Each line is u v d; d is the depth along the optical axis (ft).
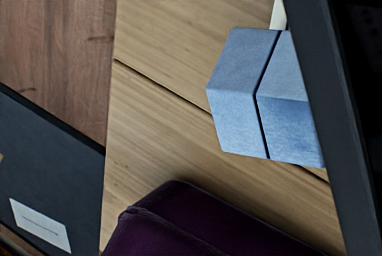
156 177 1.449
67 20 5.552
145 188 1.488
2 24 6.053
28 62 6.111
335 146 0.353
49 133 6.431
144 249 1.265
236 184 1.327
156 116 1.356
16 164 7.034
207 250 1.253
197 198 1.350
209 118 1.281
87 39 5.532
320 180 1.210
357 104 0.333
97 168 6.282
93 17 5.369
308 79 0.345
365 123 0.338
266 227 1.307
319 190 1.218
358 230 0.371
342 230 0.384
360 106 0.334
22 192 7.246
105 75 5.625
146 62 1.298
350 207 0.367
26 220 7.493
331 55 0.322
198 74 1.241
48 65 5.973
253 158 1.268
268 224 1.322
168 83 1.293
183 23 1.201
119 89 1.377
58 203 6.951
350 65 0.325
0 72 6.428
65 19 5.559
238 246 1.267
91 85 5.784
